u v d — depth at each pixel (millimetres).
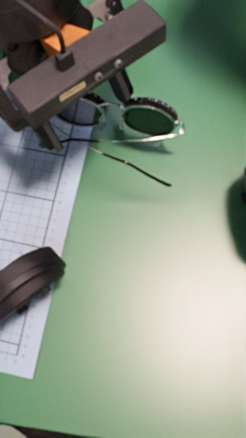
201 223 619
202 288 603
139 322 596
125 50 436
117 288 604
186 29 674
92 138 643
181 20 677
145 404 576
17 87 427
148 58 666
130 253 613
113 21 443
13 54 481
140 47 447
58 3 451
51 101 427
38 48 490
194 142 640
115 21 443
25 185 629
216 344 589
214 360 585
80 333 594
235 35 672
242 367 583
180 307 598
